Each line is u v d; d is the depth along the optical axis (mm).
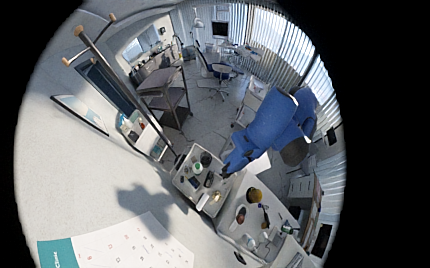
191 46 1956
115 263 59
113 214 134
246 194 466
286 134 86
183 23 1215
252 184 468
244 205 438
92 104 616
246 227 411
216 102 1690
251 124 153
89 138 241
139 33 1090
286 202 728
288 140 83
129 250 96
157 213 277
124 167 369
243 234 404
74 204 62
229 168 256
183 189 683
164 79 787
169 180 997
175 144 1727
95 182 146
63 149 78
